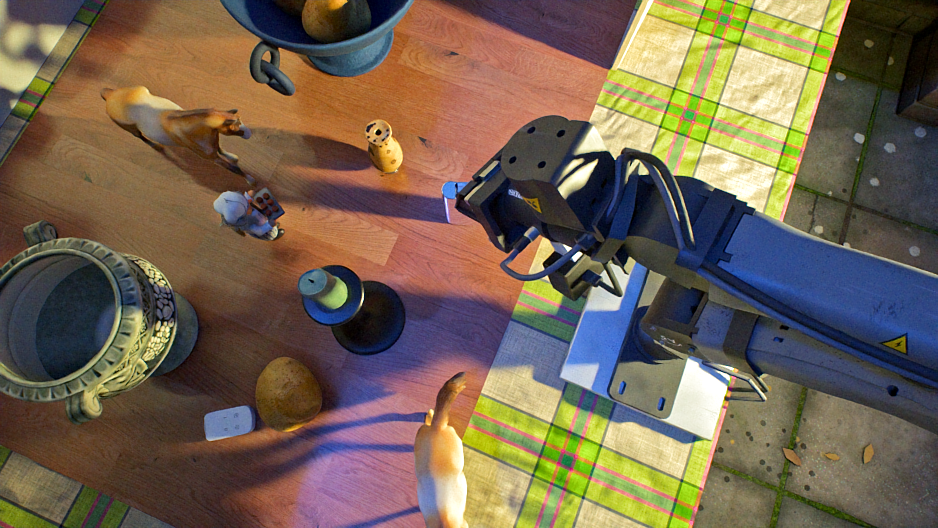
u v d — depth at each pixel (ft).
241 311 2.208
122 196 2.330
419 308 2.201
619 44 2.470
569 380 2.084
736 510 4.259
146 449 2.089
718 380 2.078
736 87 2.419
